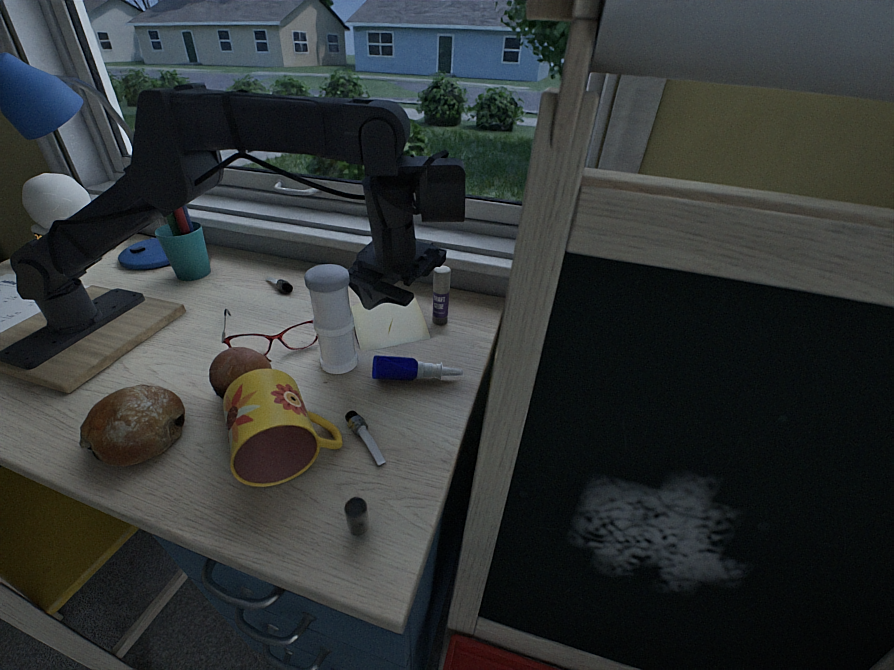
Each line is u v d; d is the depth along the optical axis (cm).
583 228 29.9
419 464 44.5
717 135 53.1
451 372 55.1
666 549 39.9
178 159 40.7
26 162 95.2
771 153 52.4
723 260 28.1
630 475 37.6
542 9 25.6
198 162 44.7
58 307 54.4
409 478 43.0
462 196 44.5
